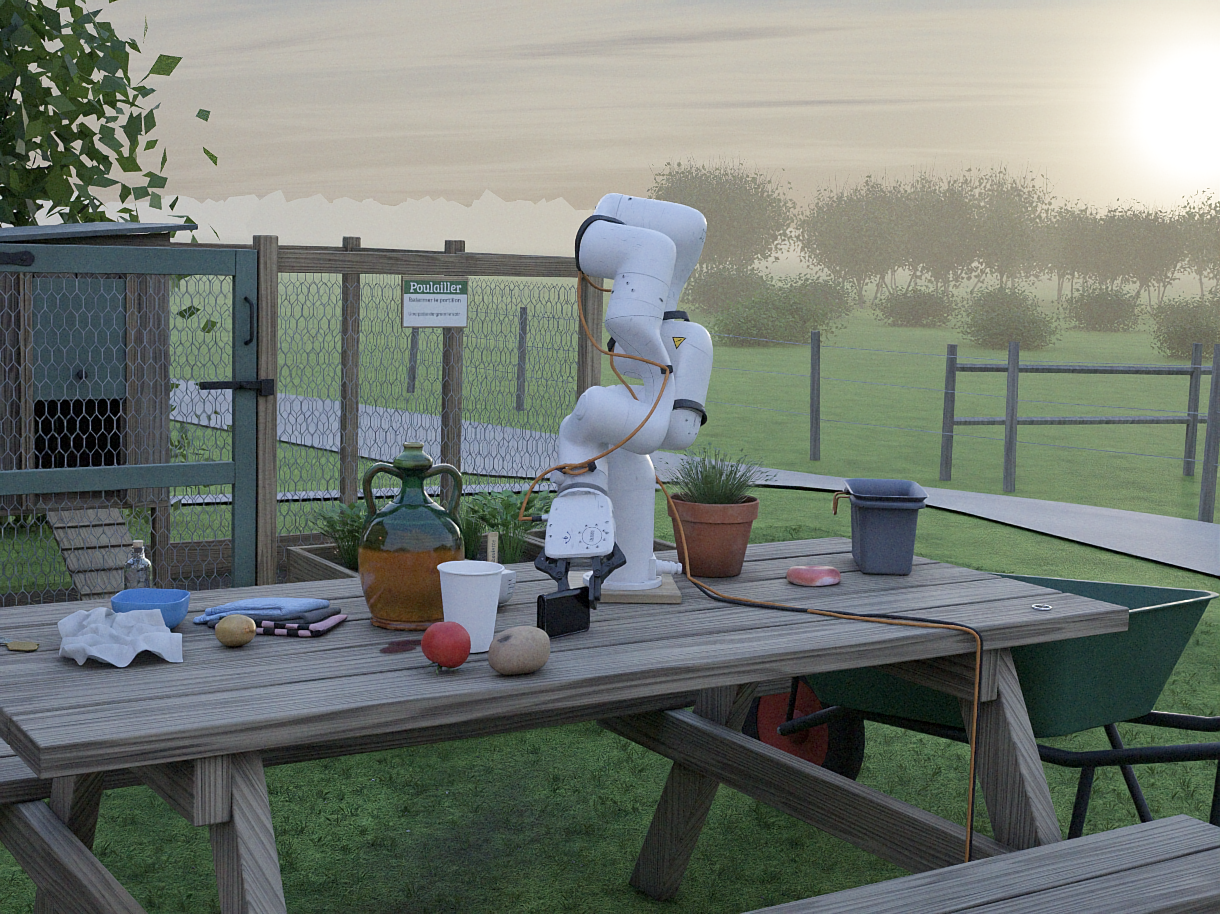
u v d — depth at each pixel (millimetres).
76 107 7348
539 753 4381
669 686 2301
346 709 2052
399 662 2273
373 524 2453
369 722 2070
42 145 8171
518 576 2871
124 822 3834
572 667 2274
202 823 1989
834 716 3811
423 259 4961
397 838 3795
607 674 2247
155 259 4532
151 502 5529
